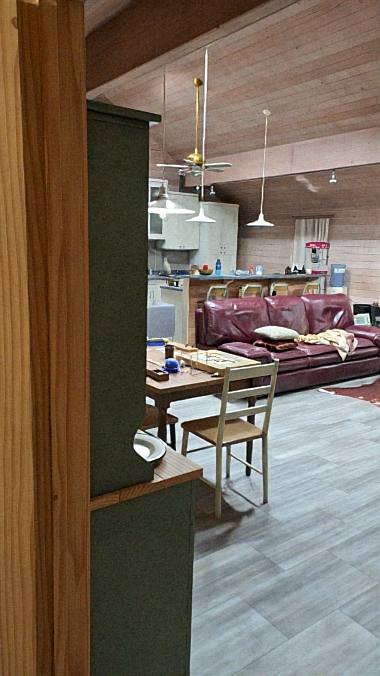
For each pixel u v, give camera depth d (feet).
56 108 3.241
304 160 24.786
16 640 3.578
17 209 3.094
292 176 28.193
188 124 27.988
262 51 20.502
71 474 3.772
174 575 5.166
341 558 8.492
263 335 17.660
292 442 13.382
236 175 28.712
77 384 3.679
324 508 10.071
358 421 15.186
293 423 14.821
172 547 5.088
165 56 10.139
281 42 19.639
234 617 7.083
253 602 7.386
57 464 3.651
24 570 3.521
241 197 33.406
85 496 3.895
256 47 20.448
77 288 3.558
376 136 21.654
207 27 8.939
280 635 6.797
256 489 10.746
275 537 9.017
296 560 8.389
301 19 18.267
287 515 9.760
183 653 5.424
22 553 3.491
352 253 28.648
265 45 20.139
